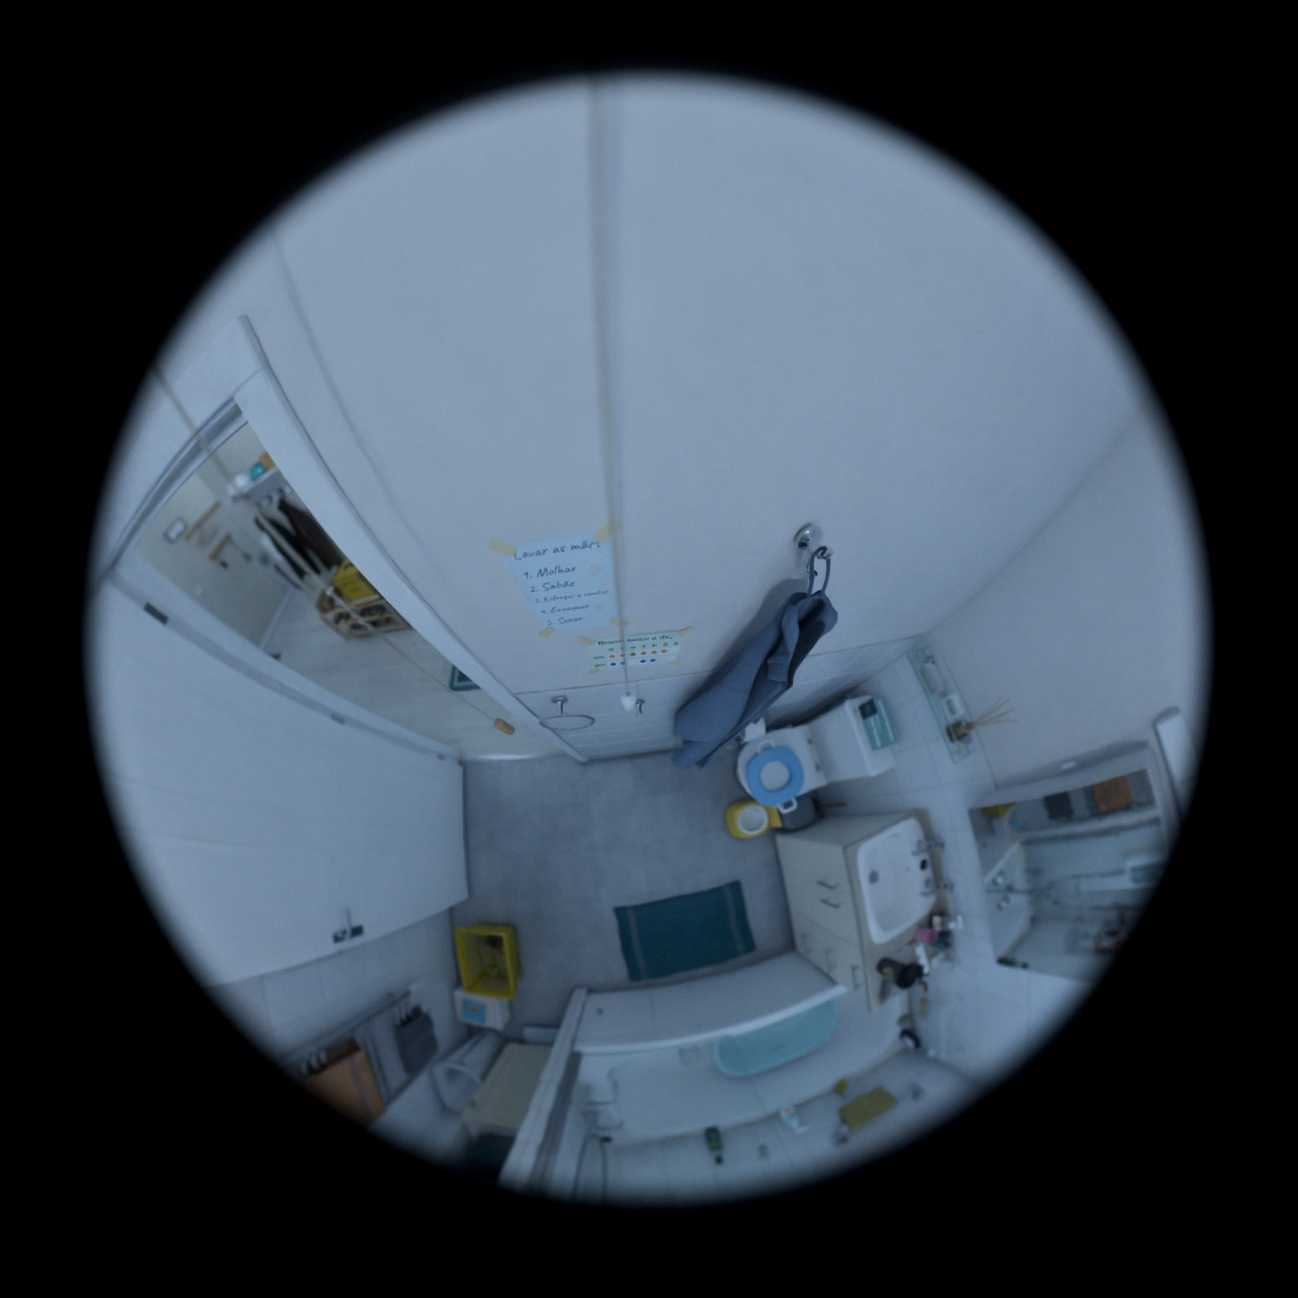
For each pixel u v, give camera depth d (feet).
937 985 1.419
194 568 3.209
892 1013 1.685
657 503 1.044
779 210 0.237
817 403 0.720
